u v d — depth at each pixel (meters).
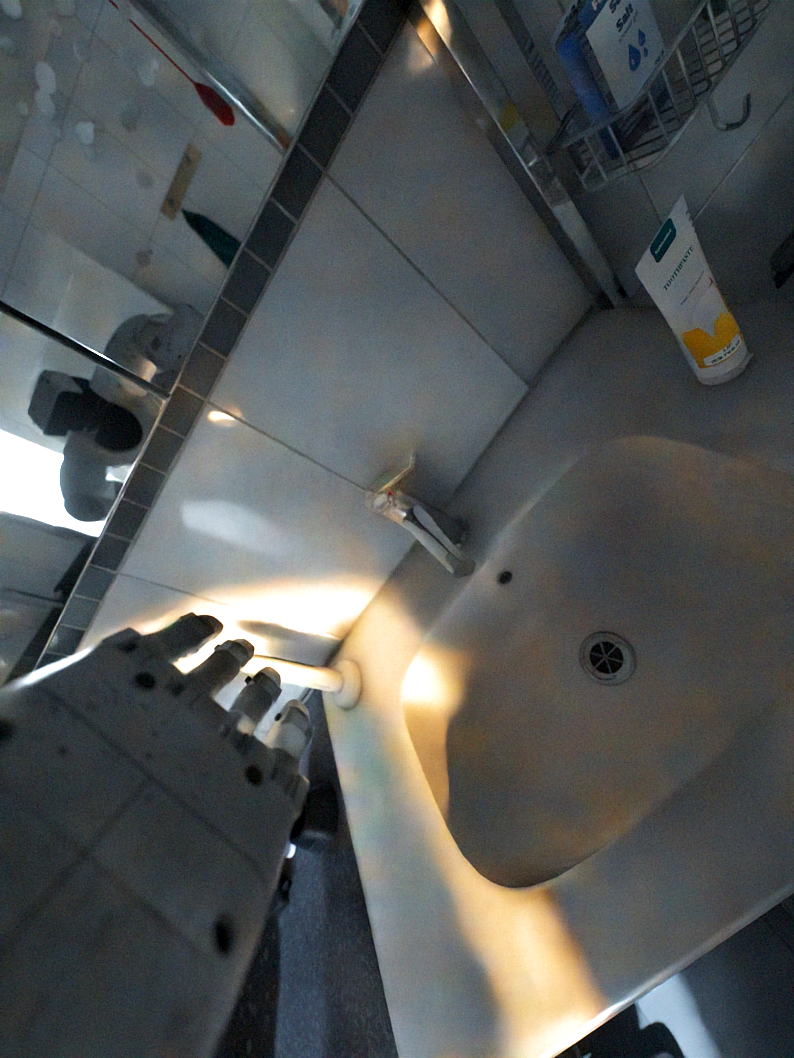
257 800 0.096
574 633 0.479
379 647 0.556
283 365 0.415
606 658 0.438
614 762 0.392
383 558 0.588
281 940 0.479
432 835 0.373
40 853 0.058
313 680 0.526
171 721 0.097
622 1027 0.777
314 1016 0.398
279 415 0.439
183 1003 0.056
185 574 0.495
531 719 0.475
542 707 0.472
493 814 0.406
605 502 0.459
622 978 0.236
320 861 0.481
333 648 0.646
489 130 0.366
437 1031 0.302
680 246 0.267
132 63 0.193
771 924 0.688
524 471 0.472
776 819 0.214
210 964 0.062
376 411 0.473
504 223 0.418
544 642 0.503
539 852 0.370
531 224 0.428
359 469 0.504
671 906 0.232
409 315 0.432
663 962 0.225
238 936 0.069
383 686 0.515
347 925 0.412
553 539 0.476
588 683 0.443
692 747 0.347
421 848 0.376
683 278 0.276
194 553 0.485
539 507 0.447
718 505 0.374
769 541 0.348
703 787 0.242
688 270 0.275
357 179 0.360
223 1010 0.062
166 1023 0.053
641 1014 0.764
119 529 0.441
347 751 0.519
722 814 0.231
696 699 0.362
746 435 0.301
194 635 0.150
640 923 0.239
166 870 0.068
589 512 0.466
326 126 0.335
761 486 0.309
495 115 0.351
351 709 0.549
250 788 0.098
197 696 0.119
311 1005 0.407
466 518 0.521
